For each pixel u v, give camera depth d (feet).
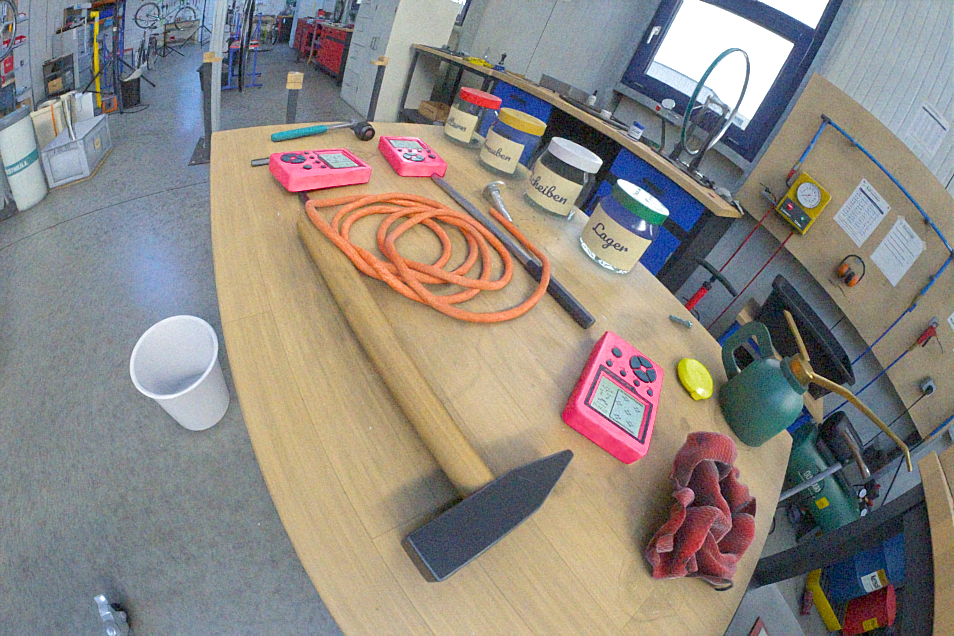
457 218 1.142
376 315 0.706
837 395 4.317
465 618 0.443
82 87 7.866
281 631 1.858
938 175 1.699
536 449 0.708
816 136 3.179
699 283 6.417
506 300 0.999
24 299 2.175
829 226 3.618
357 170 1.120
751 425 0.897
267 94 9.519
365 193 1.157
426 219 1.108
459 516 0.485
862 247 3.203
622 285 1.305
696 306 6.608
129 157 4.965
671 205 4.263
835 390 0.683
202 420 2.594
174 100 7.754
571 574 0.540
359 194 1.141
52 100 2.872
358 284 0.746
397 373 0.639
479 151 1.834
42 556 0.969
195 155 5.631
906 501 0.516
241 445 2.798
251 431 0.533
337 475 0.544
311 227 0.830
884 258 2.894
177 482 2.284
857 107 2.419
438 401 0.633
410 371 0.646
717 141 4.826
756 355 5.708
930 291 2.226
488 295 0.988
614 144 6.479
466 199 1.281
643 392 0.831
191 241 4.144
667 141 5.955
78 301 2.721
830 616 2.636
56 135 3.211
